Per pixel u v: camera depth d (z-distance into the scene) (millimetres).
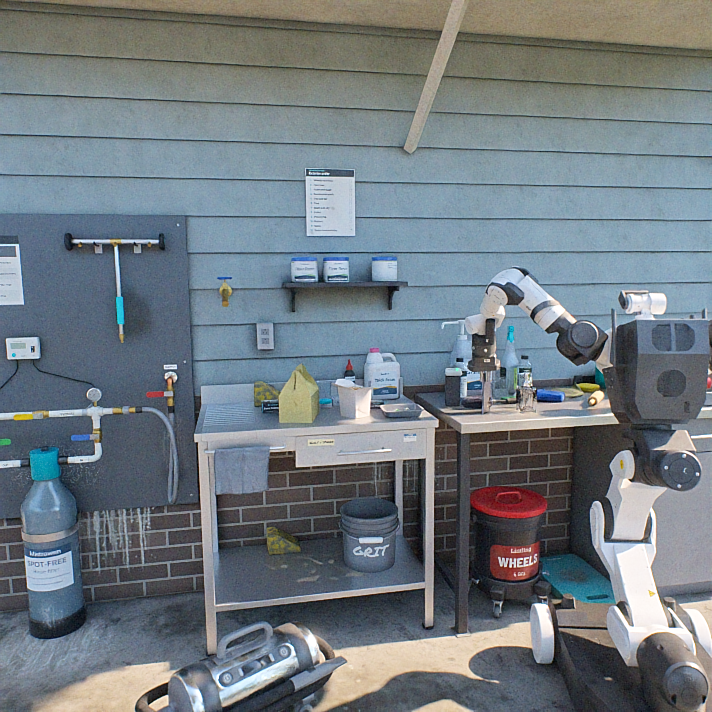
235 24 2473
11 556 2570
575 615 2158
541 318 1930
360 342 2752
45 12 2341
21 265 2414
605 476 2767
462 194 2759
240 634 1863
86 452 2555
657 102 2887
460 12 2032
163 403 2591
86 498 2579
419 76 2656
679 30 2655
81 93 2396
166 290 2534
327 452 2253
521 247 2842
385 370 2654
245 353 2654
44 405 2499
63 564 2390
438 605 2610
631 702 1767
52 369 2487
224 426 2241
